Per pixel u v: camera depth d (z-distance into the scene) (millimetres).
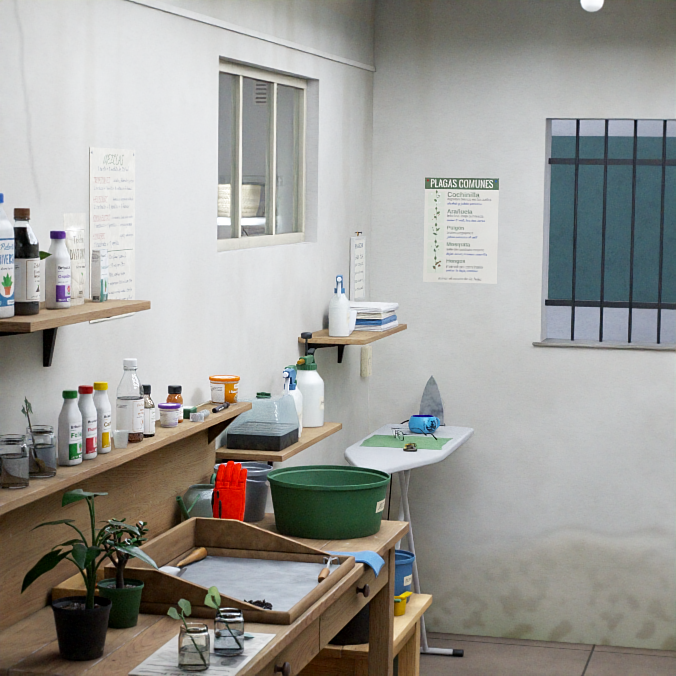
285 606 3855
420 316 6964
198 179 4867
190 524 4329
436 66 6863
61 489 3905
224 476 4514
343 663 5044
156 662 3400
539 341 6853
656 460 6778
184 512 4494
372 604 4823
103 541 3670
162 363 4632
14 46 3662
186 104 4745
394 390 7016
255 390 5484
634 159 6813
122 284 4318
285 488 4621
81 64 4019
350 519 4605
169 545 4181
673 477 6768
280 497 4647
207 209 4954
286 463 5871
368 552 4414
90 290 4115
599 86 6712
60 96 3908
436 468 7000
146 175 4463
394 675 5835
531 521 6922
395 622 5319
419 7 6859
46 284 3617
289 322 5845
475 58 6822
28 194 3759
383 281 6989
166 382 4668
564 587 6911
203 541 4367
